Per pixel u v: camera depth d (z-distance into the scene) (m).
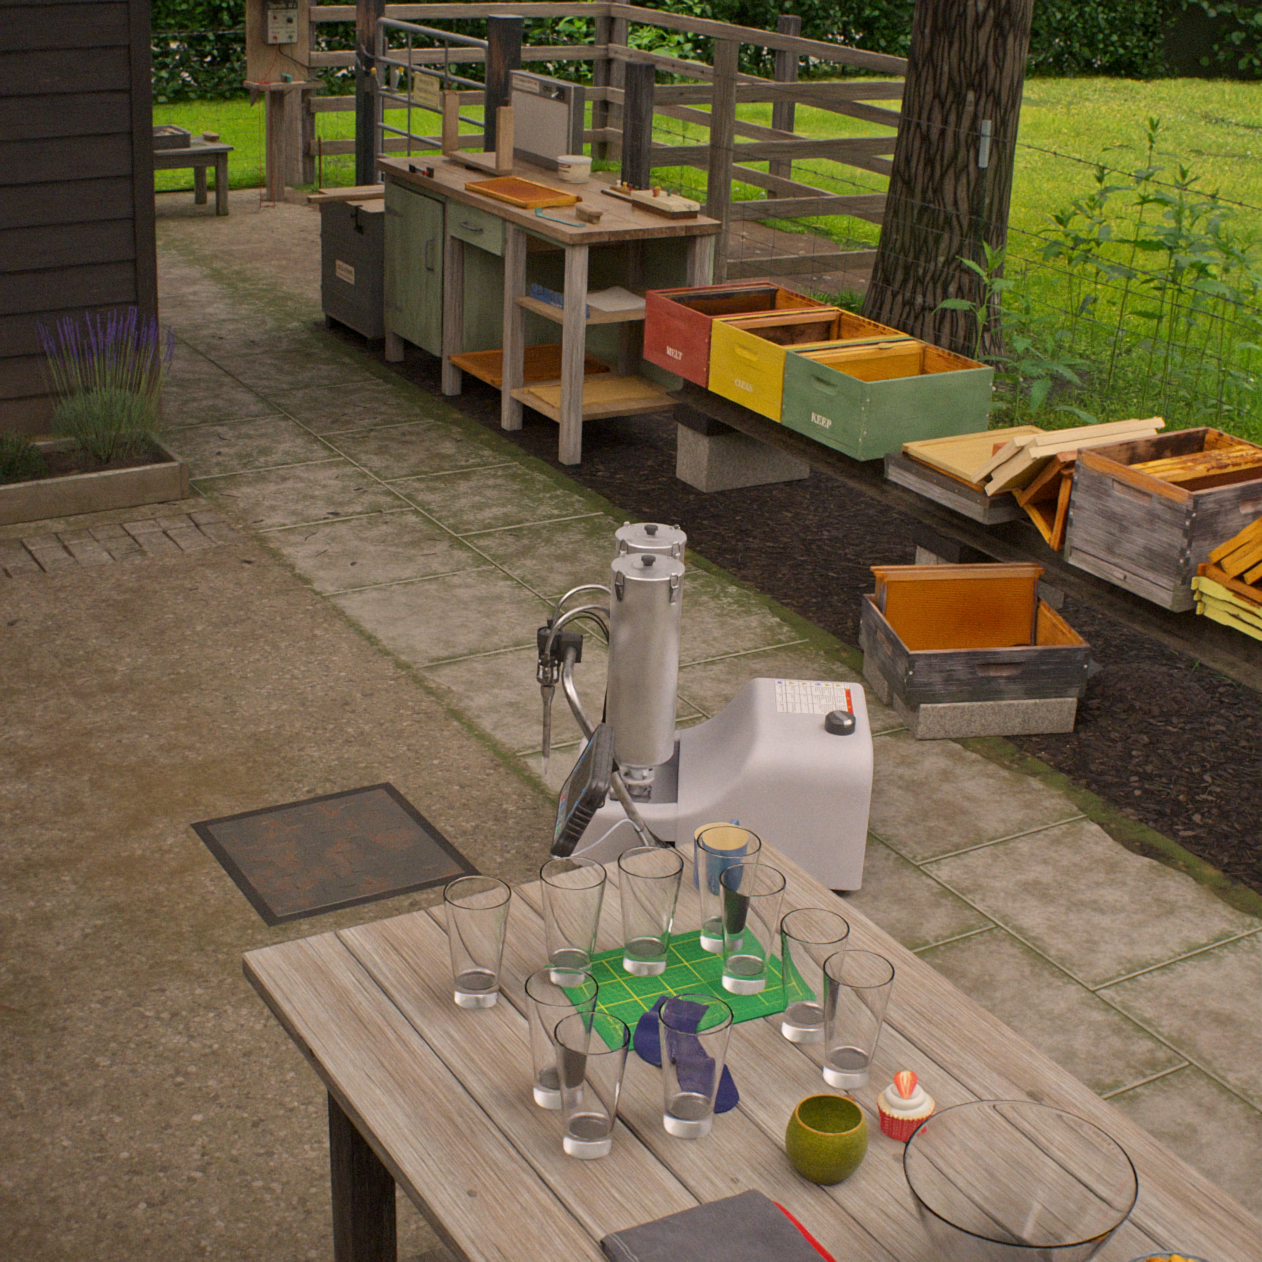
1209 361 9.011
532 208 7.125
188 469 6.577
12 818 4.507
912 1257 2.100
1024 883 4.445
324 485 6.798
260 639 5.541
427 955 2.629
